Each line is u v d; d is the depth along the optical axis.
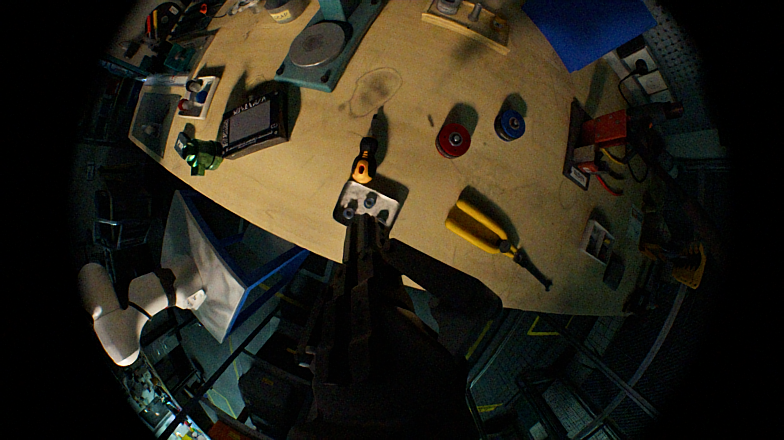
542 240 0.294
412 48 0.258
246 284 0.386
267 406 0.505
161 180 1.036
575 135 0.270
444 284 0.060
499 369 1.357
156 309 0.177
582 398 0.850
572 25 0.180
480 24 0.245
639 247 0.324
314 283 1.196
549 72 0.270
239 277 0.384
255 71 0.244
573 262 0.304
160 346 0.726
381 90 0.261
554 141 0.281
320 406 0.053
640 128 0.234
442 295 0.058
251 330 1.208
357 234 0.122
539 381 1.275
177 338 1.100
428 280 0.065
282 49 0.244
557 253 0.299
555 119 0.278
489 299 0.051
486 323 1.287
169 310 1.098
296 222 0.272
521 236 0.291
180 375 0.983
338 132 0.265
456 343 0.051
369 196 0.273
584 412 0.696
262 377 0.622
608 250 0.299
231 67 0.238
